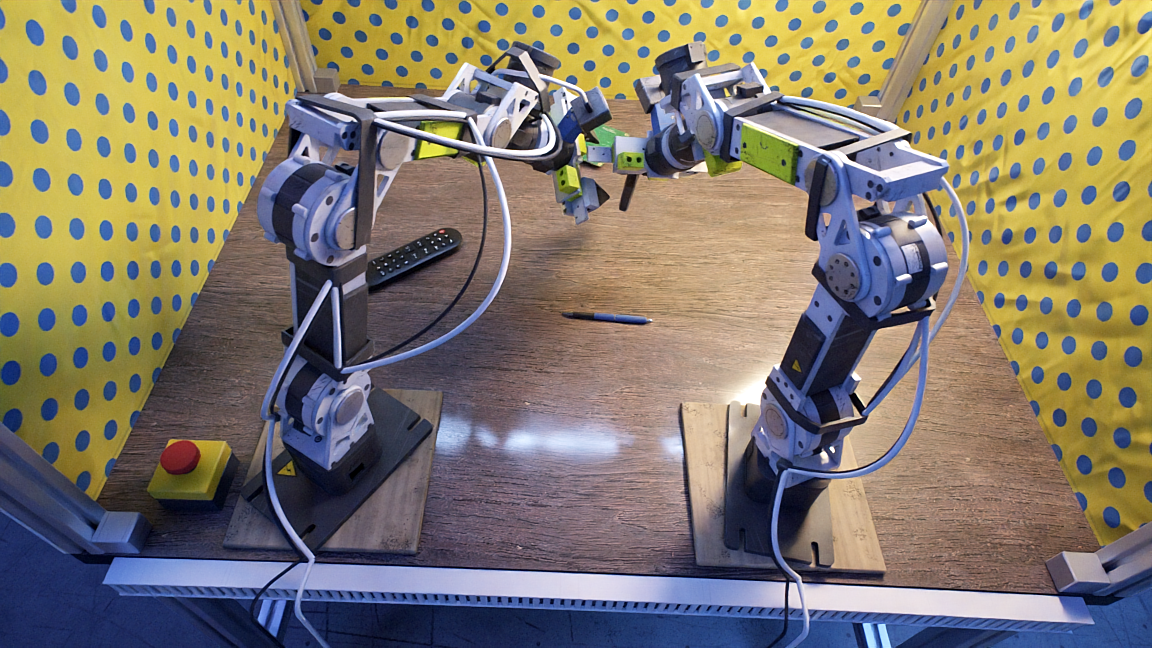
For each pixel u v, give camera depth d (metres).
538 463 0.887
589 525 0.836
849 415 0.737
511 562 0.804
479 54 1.360
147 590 0.803
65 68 0.750
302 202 0.582
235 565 0.792
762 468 0.801
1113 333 0.844
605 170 1.277
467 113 0.698
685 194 1.243
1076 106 0.923
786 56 1.348
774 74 1.378
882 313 0.581
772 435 0.778
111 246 0.837
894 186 0.532
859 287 0.573
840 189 0.565
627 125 1.371
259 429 0.901
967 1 1.182
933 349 1.036
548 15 1.295
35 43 0.708
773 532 0.740
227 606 1.073
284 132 1.307
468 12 1.294
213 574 0.785
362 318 0.699
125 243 0.863
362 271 0.668
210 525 0.818
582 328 1.033
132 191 0.873
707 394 0.966
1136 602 1.615
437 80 1.407
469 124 0.698
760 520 0.828
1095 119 0.889
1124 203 0.838
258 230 1.136
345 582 0.785
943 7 1.229
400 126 0.587
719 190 1.254
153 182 0.916
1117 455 0.831
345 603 1.533
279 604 1.315
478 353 0.995
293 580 0.784
